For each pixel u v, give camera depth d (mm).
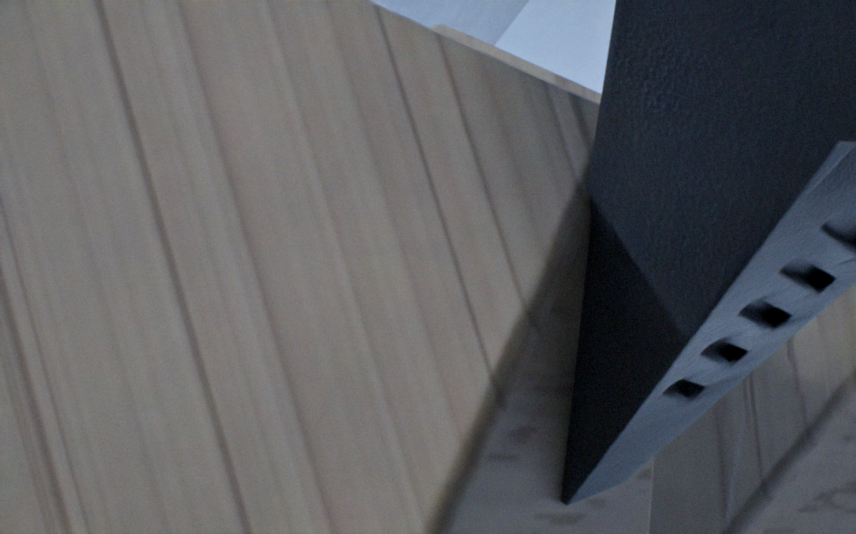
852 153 143
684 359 157
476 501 160
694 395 167
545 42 632
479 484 159
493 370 156
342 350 161
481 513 161
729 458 215
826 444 221
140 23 170
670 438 173
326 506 160
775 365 223
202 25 168
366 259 161
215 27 167
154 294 167
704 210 147
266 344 163
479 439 157
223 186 166
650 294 155
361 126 162
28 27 174
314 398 161
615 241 155
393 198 160
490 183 158
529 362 157
